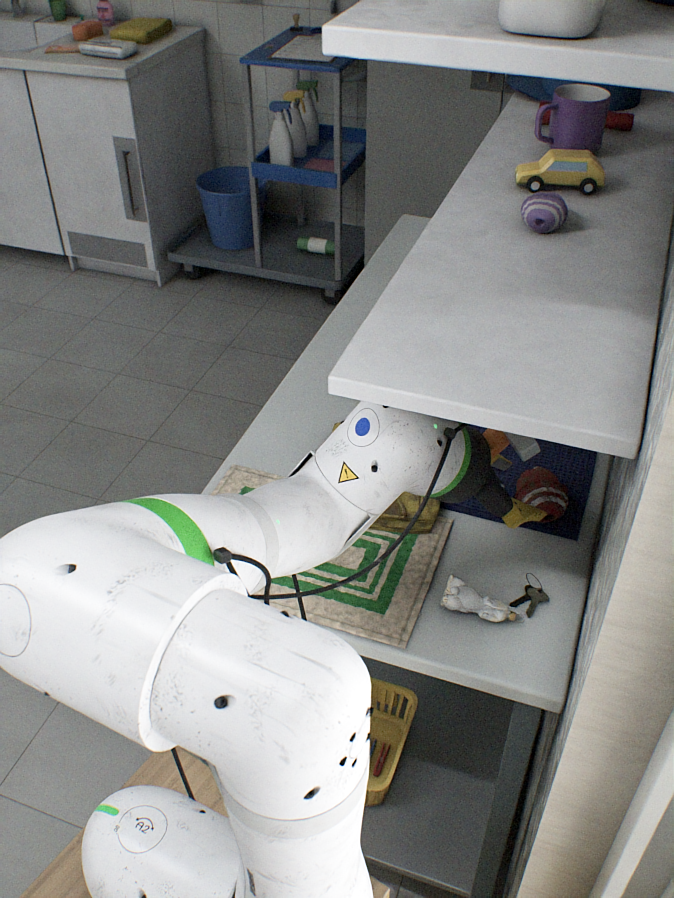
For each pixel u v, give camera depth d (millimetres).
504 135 1342
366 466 918
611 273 992
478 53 604
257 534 765
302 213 3718
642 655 742
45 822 1813
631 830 834
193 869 794
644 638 729
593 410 789
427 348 871
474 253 1031
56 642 533
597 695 796
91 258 3619
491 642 1076
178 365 3149
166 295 3548
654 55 568
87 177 3369
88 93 3135
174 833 821
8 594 550
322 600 1126
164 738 555
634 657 747
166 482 2654
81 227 3535
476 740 1719
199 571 555
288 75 3451
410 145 2879
